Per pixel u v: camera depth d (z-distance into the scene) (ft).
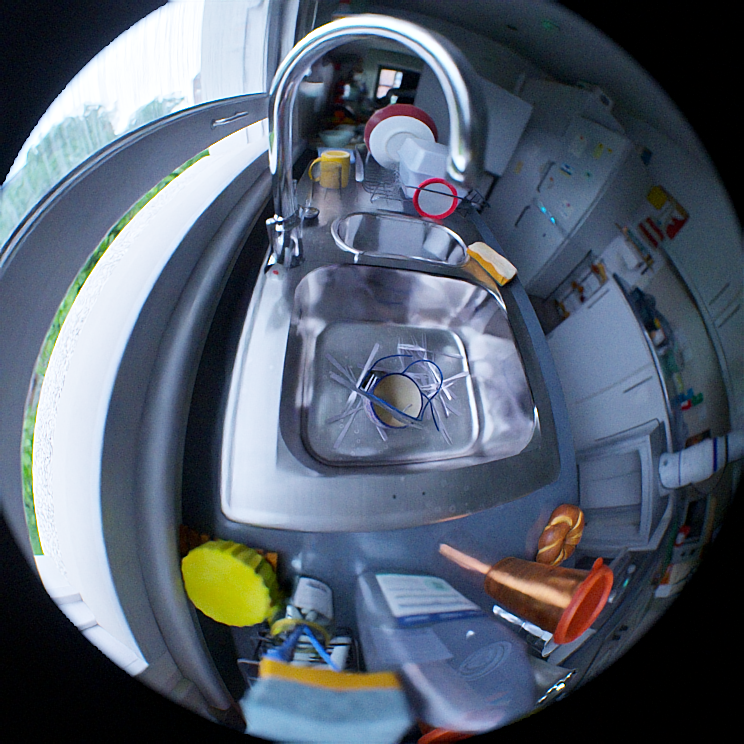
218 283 0.843
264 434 0.776
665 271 1.880
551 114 2.653
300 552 0.597
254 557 0.491
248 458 0.724
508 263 1.368
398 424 1.200
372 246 1.772
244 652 0.262
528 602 0.301
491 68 4.021
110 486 0.285
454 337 1.746
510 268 1.338
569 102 1.772
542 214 4.524
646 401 1.983
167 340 0.631
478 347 1.536
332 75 2.654
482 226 1.779
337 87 3.412
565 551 0.536
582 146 2.259
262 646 0.269
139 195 0.424
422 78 3.054
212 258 0.830
